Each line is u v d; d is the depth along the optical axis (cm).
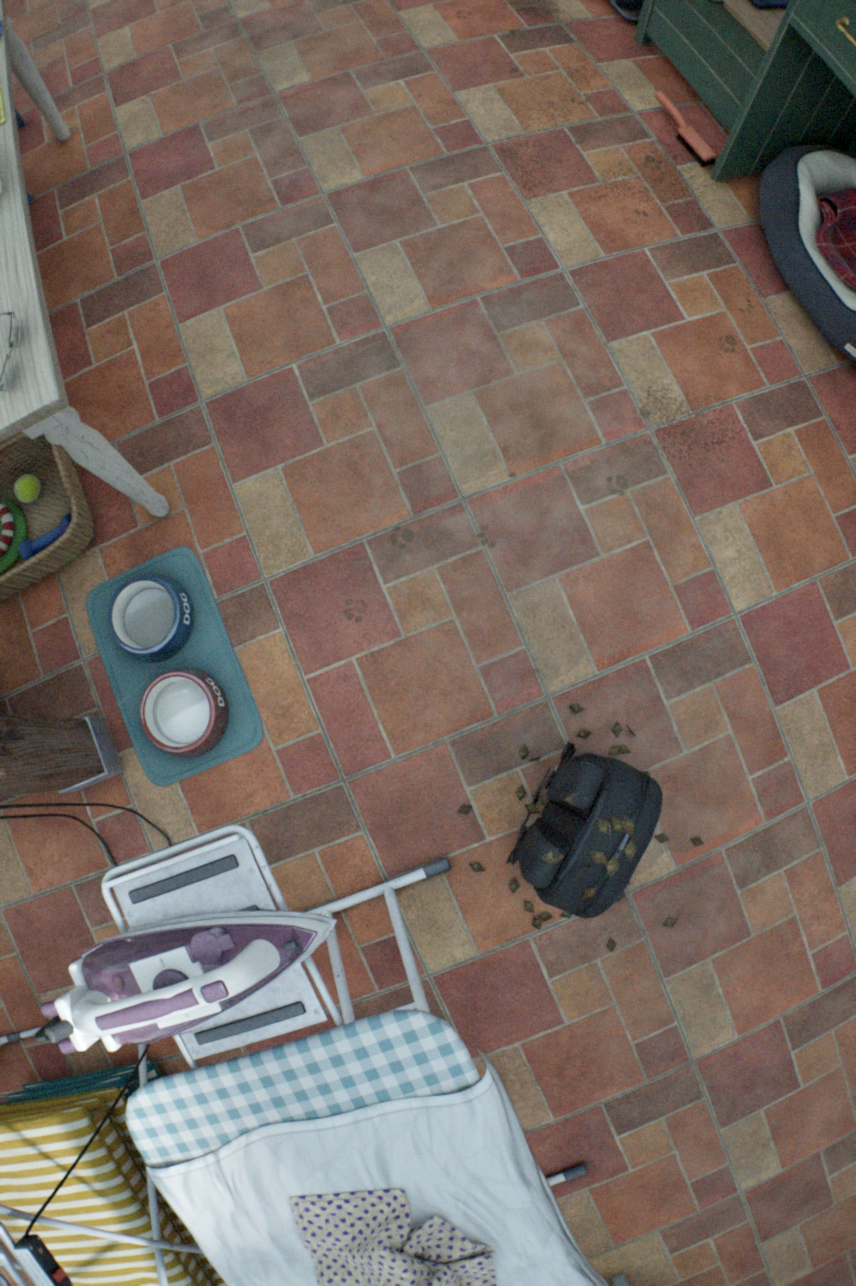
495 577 170.1
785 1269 149.7
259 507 171.6
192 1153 70.2
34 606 169.1
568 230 179.9
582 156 182.8
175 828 163.9
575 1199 153.9
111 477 139.6
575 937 161.6
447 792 165.0
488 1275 67.7
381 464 172.7
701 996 159.9
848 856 163.2
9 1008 158.4
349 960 160.9
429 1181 69.9
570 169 182.3
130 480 146.4
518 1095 157.4
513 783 165.3
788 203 164.5
